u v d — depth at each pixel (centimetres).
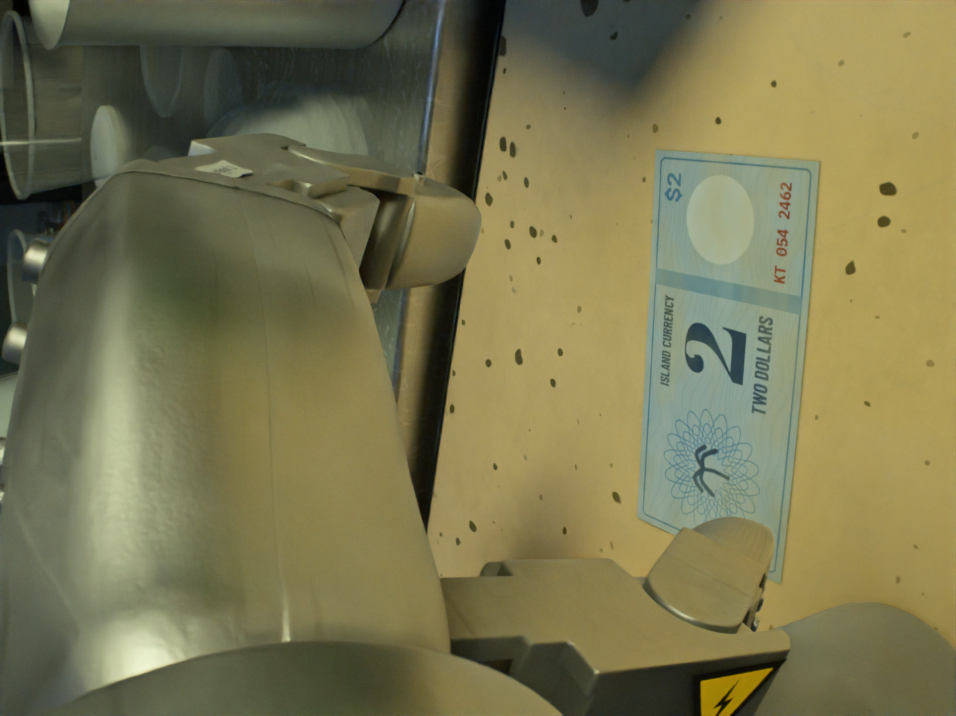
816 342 26.6
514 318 38.0
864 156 24.5
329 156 17.6
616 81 31.6
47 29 35.3
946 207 22.9
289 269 10.3
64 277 10.0
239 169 13.8
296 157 16.5
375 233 18.7
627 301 32.7
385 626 7.6
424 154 38.3
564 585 11.8
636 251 32.0
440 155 38.6
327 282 10.5
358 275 11.4
